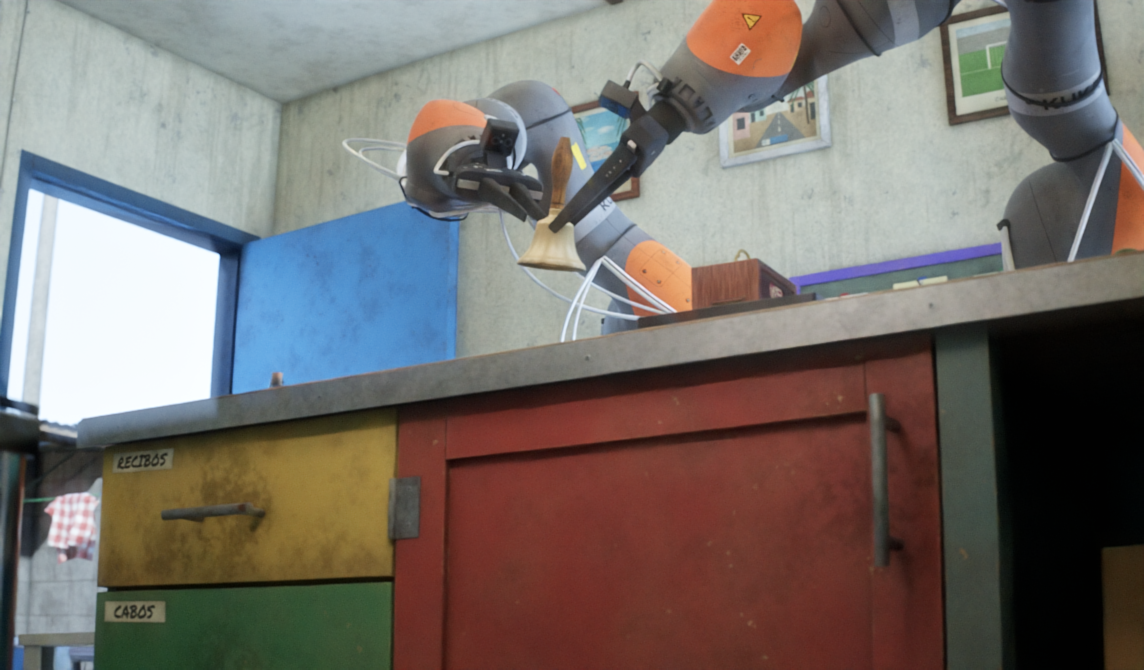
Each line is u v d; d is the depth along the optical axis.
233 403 1.596
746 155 3.925
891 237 3.655
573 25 4.377
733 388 1.276
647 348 1.313
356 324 4.379
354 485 1.495
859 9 1.767
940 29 3.673
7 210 4.005
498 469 1.408
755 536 1.243
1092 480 1.588
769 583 1.226
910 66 3.720
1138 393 1.432
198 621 1.584
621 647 1.292
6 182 4.012
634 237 2.500
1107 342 1.232
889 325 1.187
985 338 1.155
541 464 1.382
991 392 1.145
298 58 4.679
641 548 1.302
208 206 4.685
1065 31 1.775
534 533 1.370
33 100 4.125
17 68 4.078
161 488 1.662
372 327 4.337
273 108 5.000
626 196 4.117
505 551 1.384
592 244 2.485
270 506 1.557
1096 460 1.615
